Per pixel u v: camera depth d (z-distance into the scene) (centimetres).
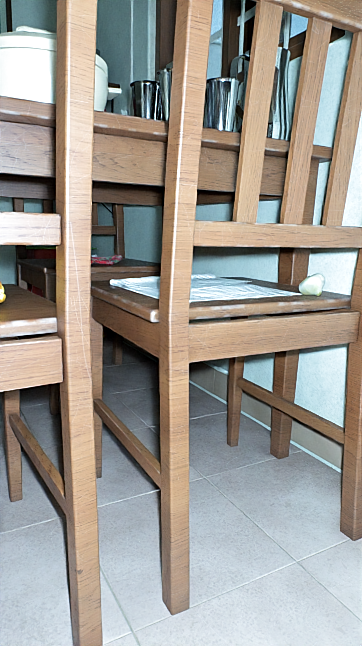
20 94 73.5
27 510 91.6
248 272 138.1
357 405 81.9
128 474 106.2
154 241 193.8
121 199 148.3
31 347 52.5
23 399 150.8
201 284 94.1
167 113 84.4
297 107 63.4
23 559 78.1
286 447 115.7
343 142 68.3
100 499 96.1
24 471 106.3
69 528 59.0
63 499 63.0
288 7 57.4
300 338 74.2
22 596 70.3
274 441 116.1
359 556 81.1
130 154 82.8
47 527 86.6
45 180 136.0
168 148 57.7
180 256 59.5
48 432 126.9
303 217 103.1
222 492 99.9
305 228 69.4
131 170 83.4
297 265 105.1
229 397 119.8
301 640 64.0
